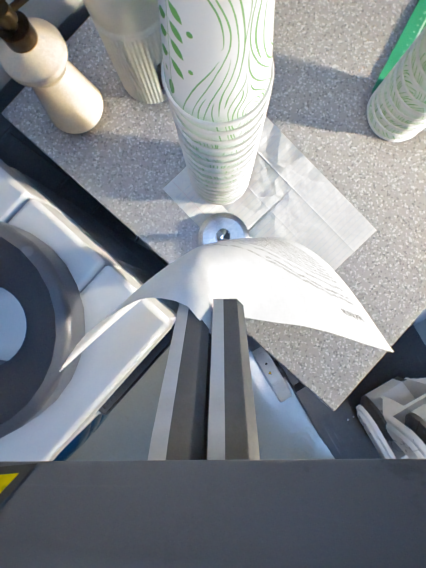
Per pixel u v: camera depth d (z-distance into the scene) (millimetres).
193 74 209
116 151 483
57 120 447
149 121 484
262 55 209
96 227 664
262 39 196
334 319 204
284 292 169
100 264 422
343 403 1198
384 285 478
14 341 478
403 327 476
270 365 1183
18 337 478
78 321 401
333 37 485
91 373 417
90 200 909
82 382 417
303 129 483
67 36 508
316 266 275
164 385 75
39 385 374
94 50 486
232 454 60
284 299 166
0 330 478
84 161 483
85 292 420
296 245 316
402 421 824
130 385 739
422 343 1202
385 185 481
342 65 485
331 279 272
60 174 729
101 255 438
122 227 1229
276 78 485
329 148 482
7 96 500
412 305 477
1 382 410
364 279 478
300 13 486
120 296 419
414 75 363
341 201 480
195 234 480
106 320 257
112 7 321
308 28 486
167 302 531
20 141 579
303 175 481
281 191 481
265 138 482
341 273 478
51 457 422
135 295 141
